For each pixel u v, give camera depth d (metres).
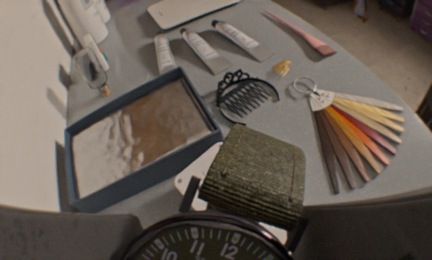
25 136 0.235
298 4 2.196
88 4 0.455
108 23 0.607
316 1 2.061
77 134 0.316
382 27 1.839
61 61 0.461
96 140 0.302
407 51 1.604
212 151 0.249
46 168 0.261
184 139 0.280
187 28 0.489
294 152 0.060
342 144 0.274
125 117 0.317
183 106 0.310
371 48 1.668
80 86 0.443
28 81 0.283
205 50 0.408
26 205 0.182
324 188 0.252
